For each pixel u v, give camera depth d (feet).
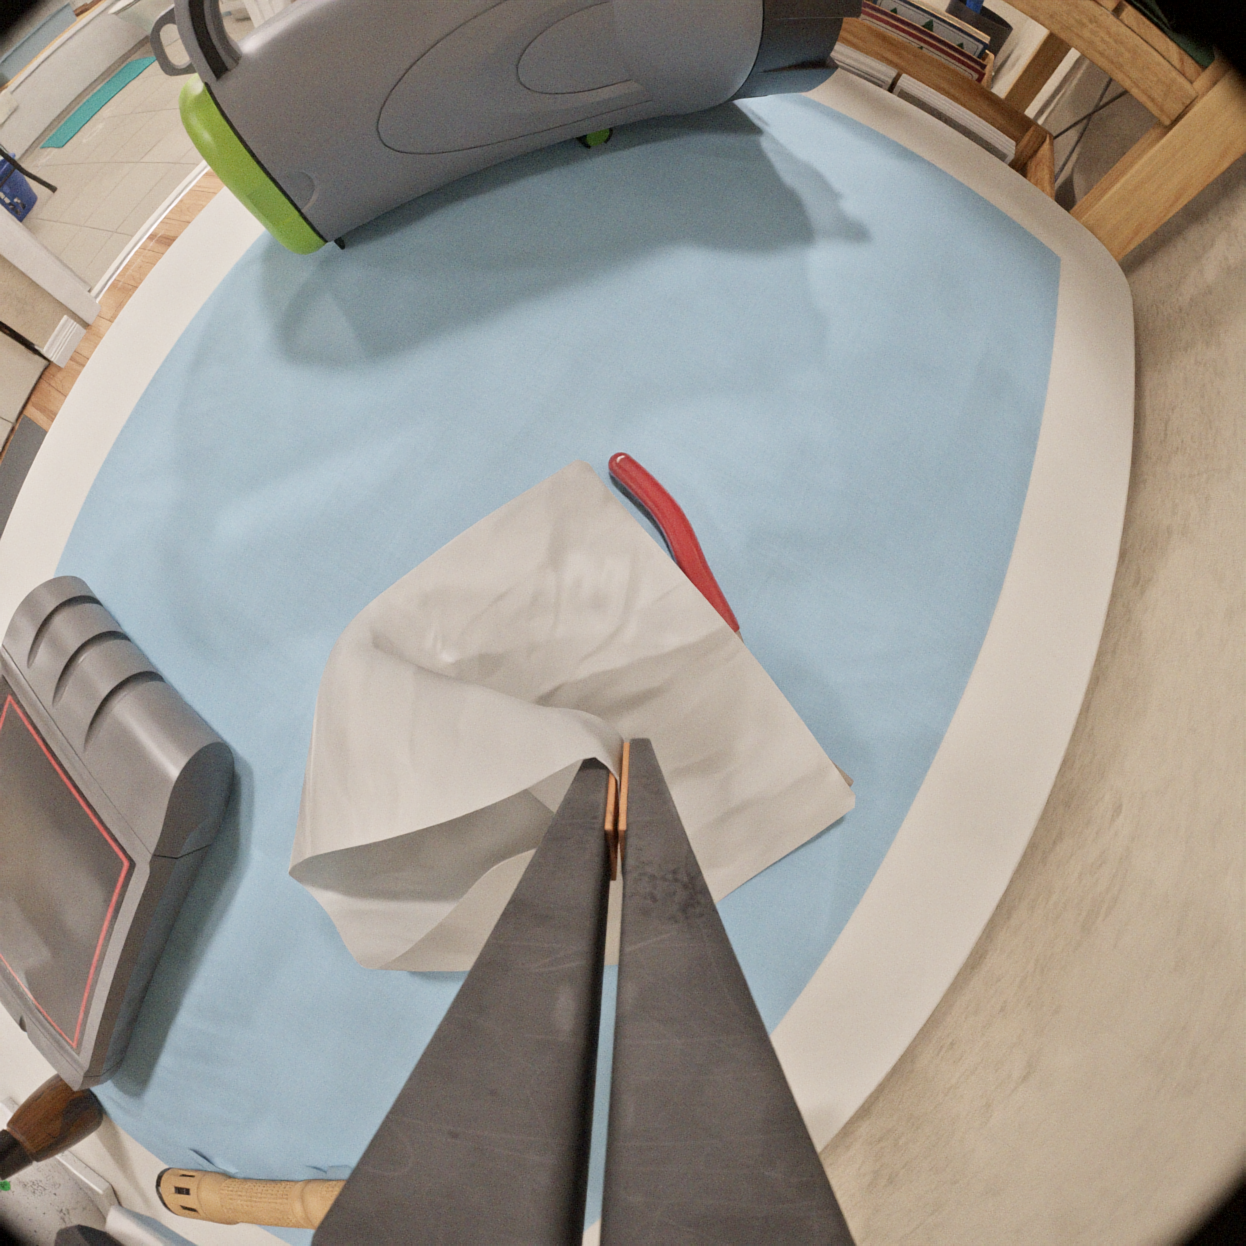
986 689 0.594
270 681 0.569
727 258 0.631
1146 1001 0.318
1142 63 0.280
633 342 0.615
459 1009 0.189
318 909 0.550
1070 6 0.281
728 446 0.607
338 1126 0.518
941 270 0.646
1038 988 0.484
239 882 0.548
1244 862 0.283
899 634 0.594
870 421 0.616
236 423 0.594
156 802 0.430
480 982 0.201
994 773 0.586
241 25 3.660
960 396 0.625
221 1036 0.524
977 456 0.618
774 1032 0.552
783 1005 0.553
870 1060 0.549
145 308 0.613
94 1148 0.466
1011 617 0.603
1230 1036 0.185
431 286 0.615
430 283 0.616
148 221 3.247
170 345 0.607
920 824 0.578
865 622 0.594
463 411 0.601
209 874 0.546
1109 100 0.747
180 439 0.591
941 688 0.590
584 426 0.604
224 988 0.532
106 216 3.266
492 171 0.638
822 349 0.622
